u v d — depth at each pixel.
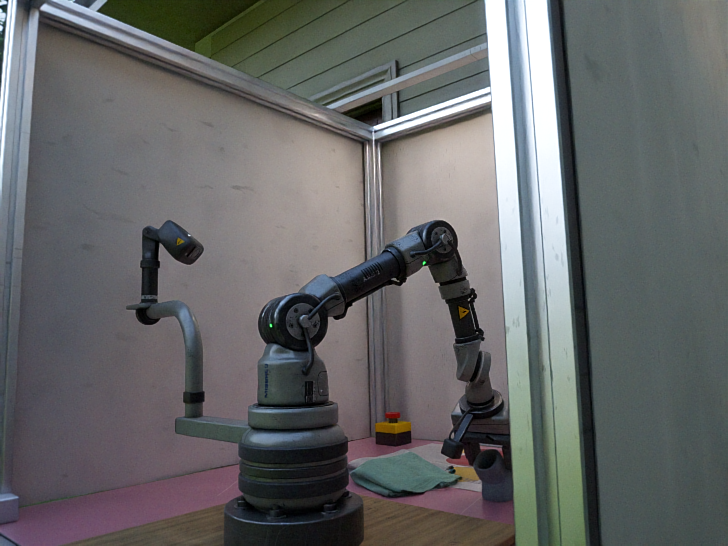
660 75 0.447
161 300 1.174
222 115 1.342
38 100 1.030
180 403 1.181
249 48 2.446
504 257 0.317
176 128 1.246
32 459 0.960
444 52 1.754
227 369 1.281
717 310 0.567
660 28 0.471
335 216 1.604
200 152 1.288
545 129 0.308
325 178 1.591
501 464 0.920
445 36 1.754
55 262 1.024
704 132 0.606
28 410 0.964
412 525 0.768
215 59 2.622
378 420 1.591
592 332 0.289
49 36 1.055
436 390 1.536
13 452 0.938
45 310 1.004
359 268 0.807
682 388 0.402
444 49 1.751
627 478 0.303
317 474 0.679
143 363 1.125
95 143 1.097
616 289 0.319
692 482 0.395
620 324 0.318
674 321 0.407
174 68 1.231
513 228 0.315
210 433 0.780
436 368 1.541
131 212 1.140
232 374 1.288
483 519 0.785
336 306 0.762
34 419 0.970
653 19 0.453
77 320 1.039
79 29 1.075
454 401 1.489
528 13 0.320
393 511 0.836
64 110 1.062
